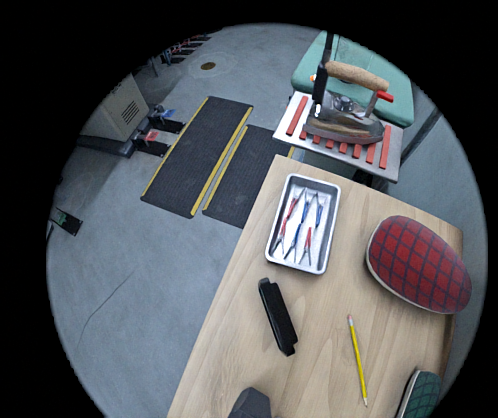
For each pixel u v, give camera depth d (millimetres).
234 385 341
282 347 314
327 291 385
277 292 340
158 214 1399
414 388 301
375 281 390
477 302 320
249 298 382
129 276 1280
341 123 429
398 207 434
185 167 1490
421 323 367
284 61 1881
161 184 1452
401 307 376
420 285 308
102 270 1290
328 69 356
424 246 314
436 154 624
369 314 373
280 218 418
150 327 1196
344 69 345
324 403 333
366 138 454
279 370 348
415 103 894
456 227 453
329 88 513
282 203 403
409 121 492
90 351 1144
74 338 1161
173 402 332
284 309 333
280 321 320
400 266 316
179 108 1687
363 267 397
